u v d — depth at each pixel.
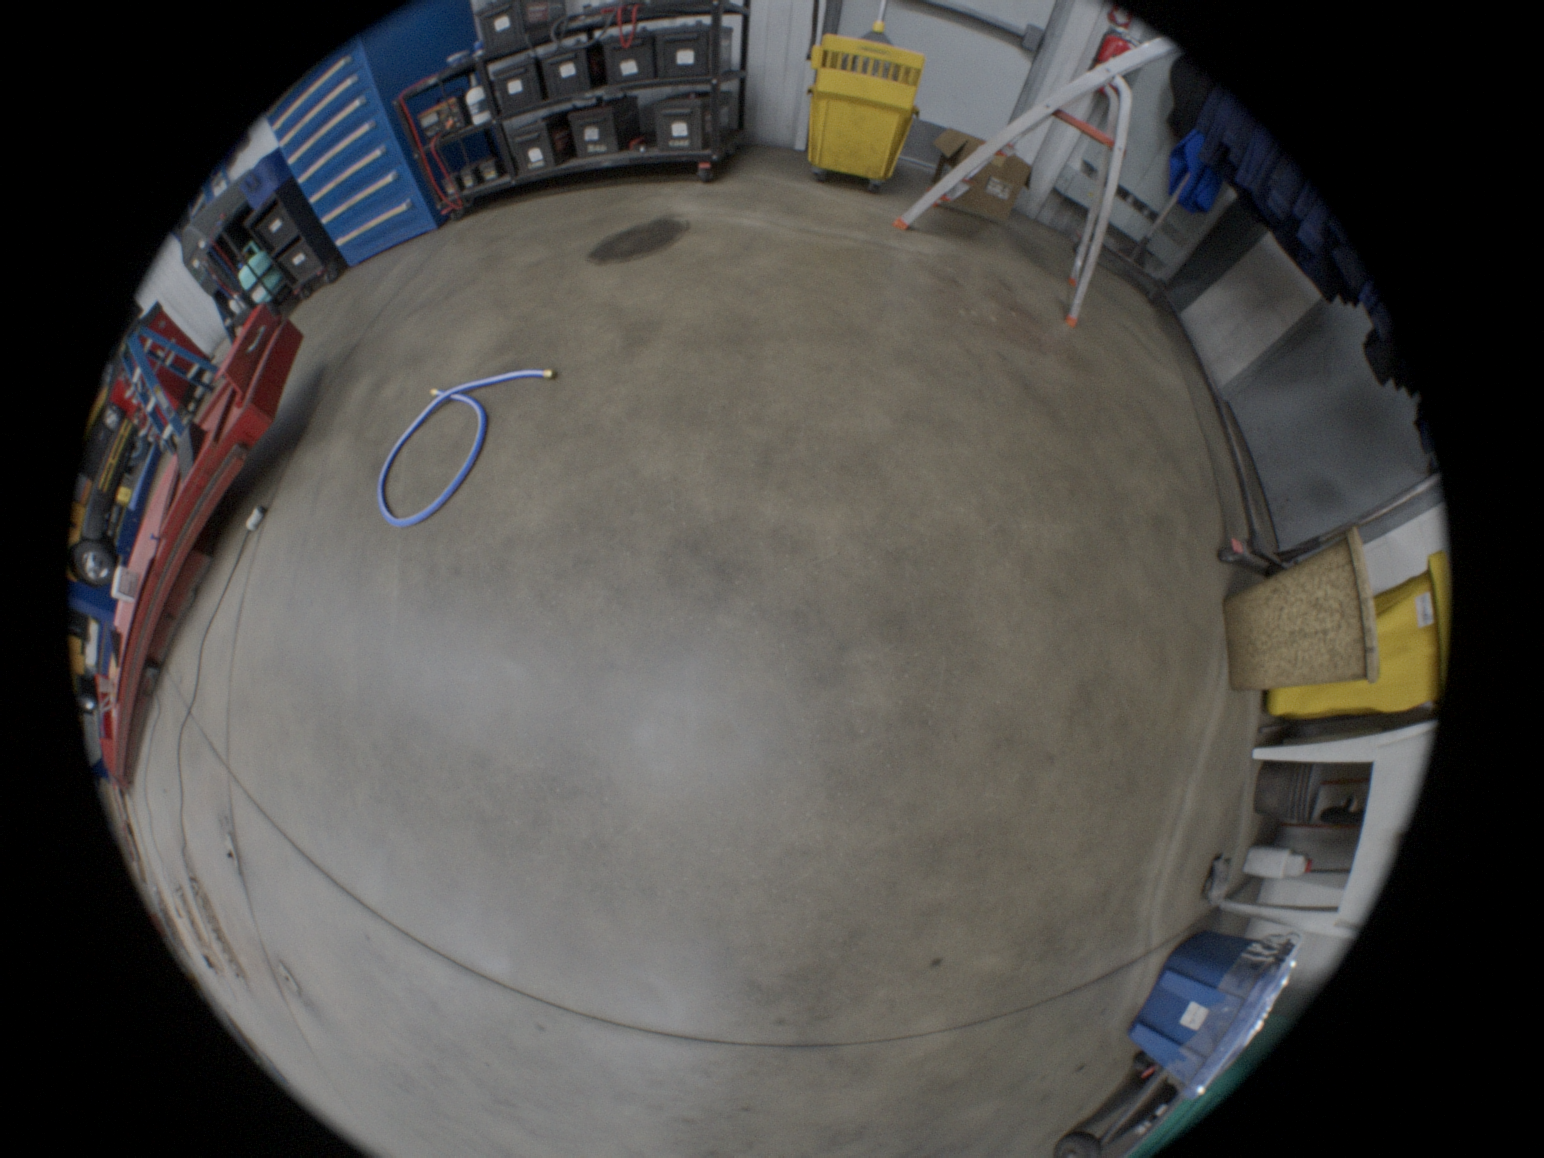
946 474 0.651
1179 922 0.412
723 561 0.590
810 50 0.431
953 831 0.502
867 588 0.590
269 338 0.407
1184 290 0.928
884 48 0.357
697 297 0.742
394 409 0.649
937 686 0.558
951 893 0.475
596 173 1.003
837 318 0.742
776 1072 0.365
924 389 0.701
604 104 0.611
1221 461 0.795
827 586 0.588
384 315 0.758
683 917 0.455
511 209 0.924
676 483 0.618
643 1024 0.389
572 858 0.468
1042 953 0.432
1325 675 0.253
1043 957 0.429
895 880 0.481
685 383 0.672
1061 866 0.482
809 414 0.665
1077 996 0.387
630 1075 0.343
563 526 0.592
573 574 0.574
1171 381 0.869
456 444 0.626
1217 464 0.785
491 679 0.526
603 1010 0.391
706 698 0.540
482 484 0.605
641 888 0.464
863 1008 0.414
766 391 0.674
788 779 0.517
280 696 0.464
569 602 0.563
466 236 0.876
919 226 0.923
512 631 0.546
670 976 0.424
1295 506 0.617
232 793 0.353
